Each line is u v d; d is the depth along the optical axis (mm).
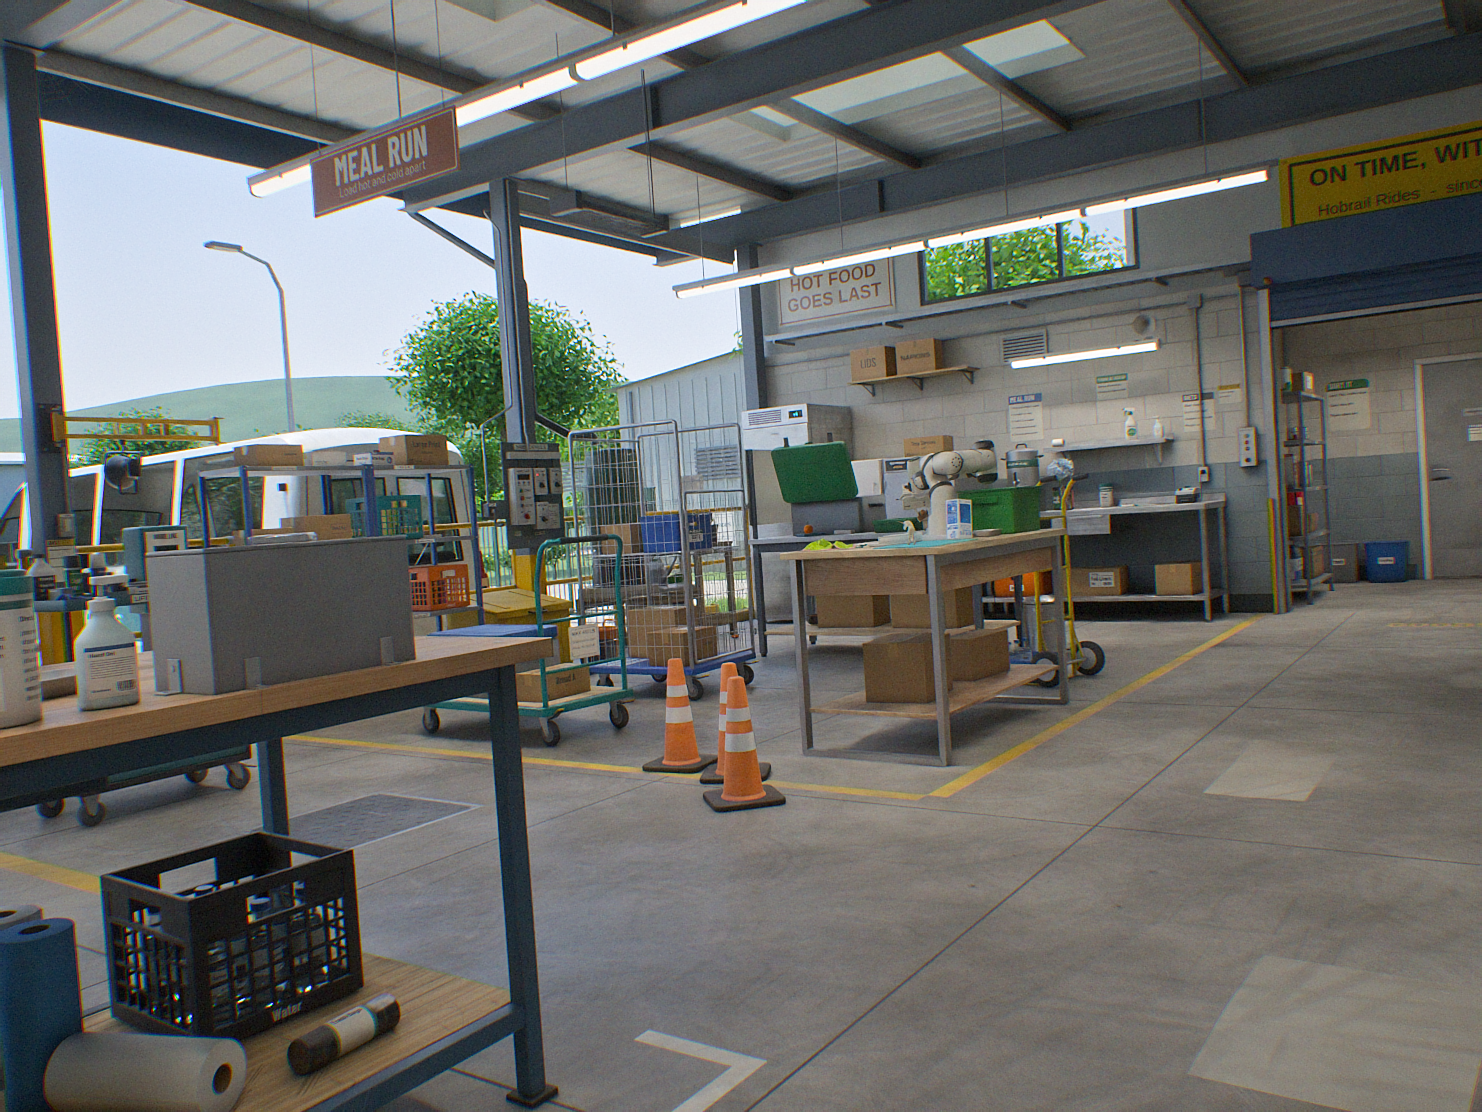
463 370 37574
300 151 8688
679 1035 2386
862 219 10737
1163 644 7683
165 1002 2072
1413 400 10836
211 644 1648
